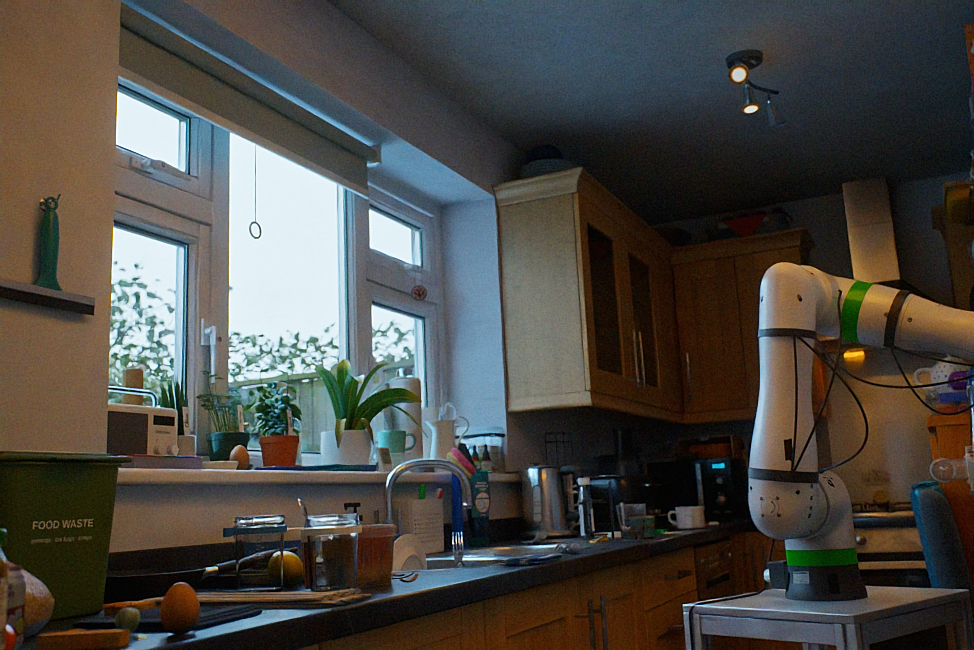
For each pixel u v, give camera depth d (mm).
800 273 1772
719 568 3402
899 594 1858
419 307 3363
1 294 1546
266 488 2117
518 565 1941
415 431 2900
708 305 4428
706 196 4508
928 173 4330
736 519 4264
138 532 1767
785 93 3374
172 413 1989
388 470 2595
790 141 3845
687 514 3360
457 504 2774
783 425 1737
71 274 1702
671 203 4590
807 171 4221
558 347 3319
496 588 1712
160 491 1830
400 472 2468
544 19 2771
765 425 1757
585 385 3258
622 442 3851
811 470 1730
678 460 4311
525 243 3439
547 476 3178
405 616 1420
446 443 2979
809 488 1723
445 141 3183
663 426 4754
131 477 1724
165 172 2231
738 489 4256
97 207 1777
